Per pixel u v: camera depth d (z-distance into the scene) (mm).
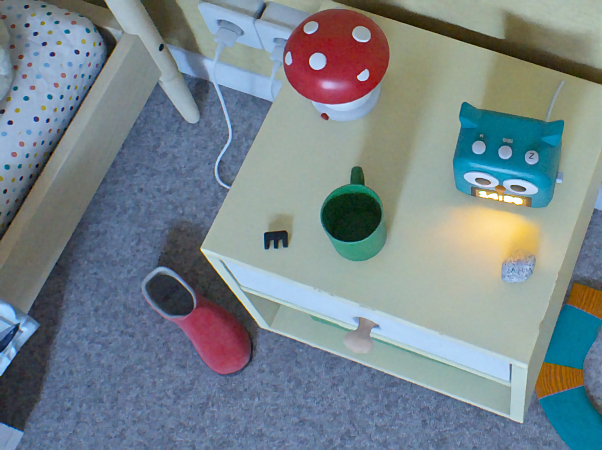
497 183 1186
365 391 1595
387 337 1317
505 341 1185
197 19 1642
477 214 1249
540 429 1568
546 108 1307
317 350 1622
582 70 1356
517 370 1209
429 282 1215
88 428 1579
